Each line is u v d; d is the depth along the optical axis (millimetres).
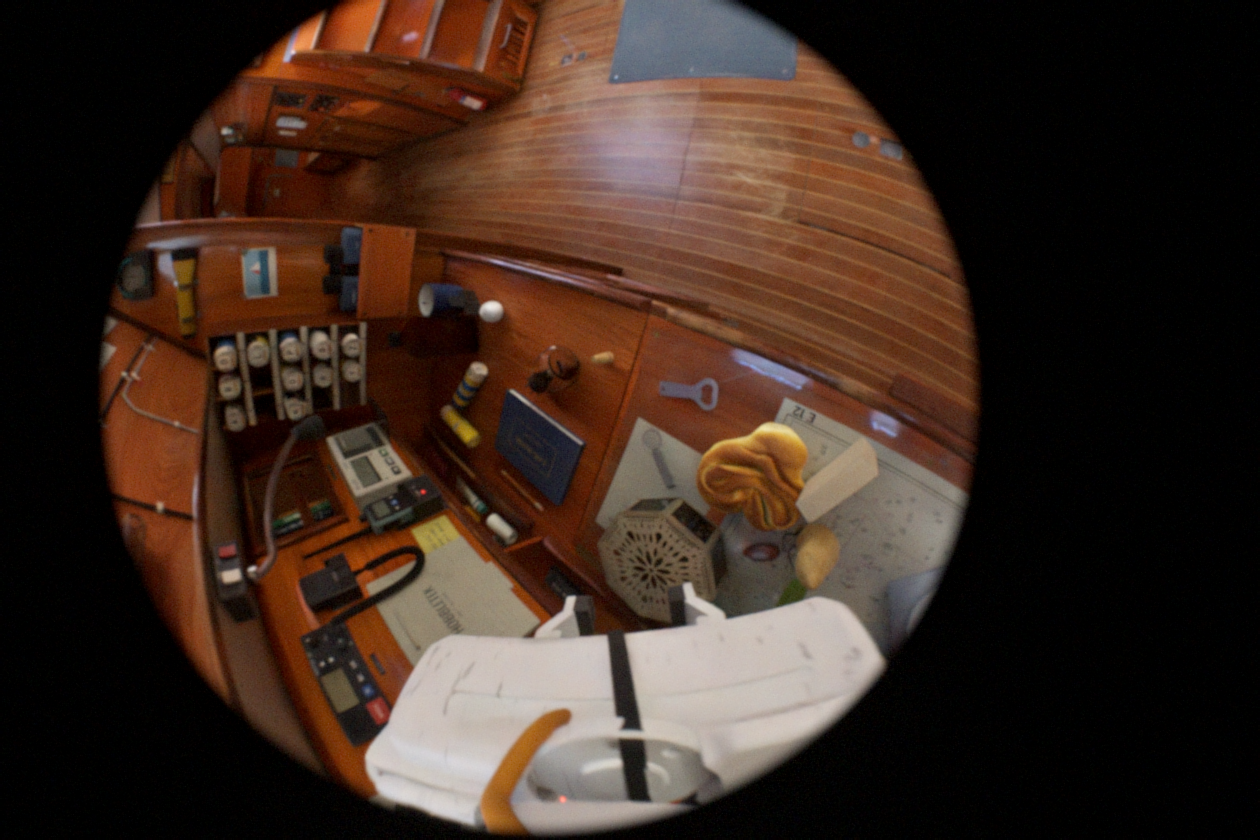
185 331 471
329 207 4761
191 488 283
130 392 296
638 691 100
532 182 1696
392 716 101
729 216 1065
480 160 1970
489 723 99
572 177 1513
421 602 453
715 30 848
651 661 114
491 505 889
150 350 405
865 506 311
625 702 87
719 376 438
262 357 529
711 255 1145
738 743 59
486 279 760
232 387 507
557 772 80
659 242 1281
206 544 253
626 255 1398
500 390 782
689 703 90
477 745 86
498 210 1920
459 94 1590
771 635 104
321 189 4834
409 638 396
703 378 454
